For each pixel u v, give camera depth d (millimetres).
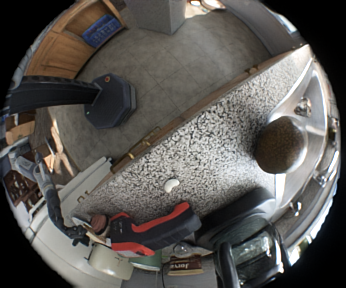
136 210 180
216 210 172
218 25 598
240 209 132
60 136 1133
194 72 857
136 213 183
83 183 654
